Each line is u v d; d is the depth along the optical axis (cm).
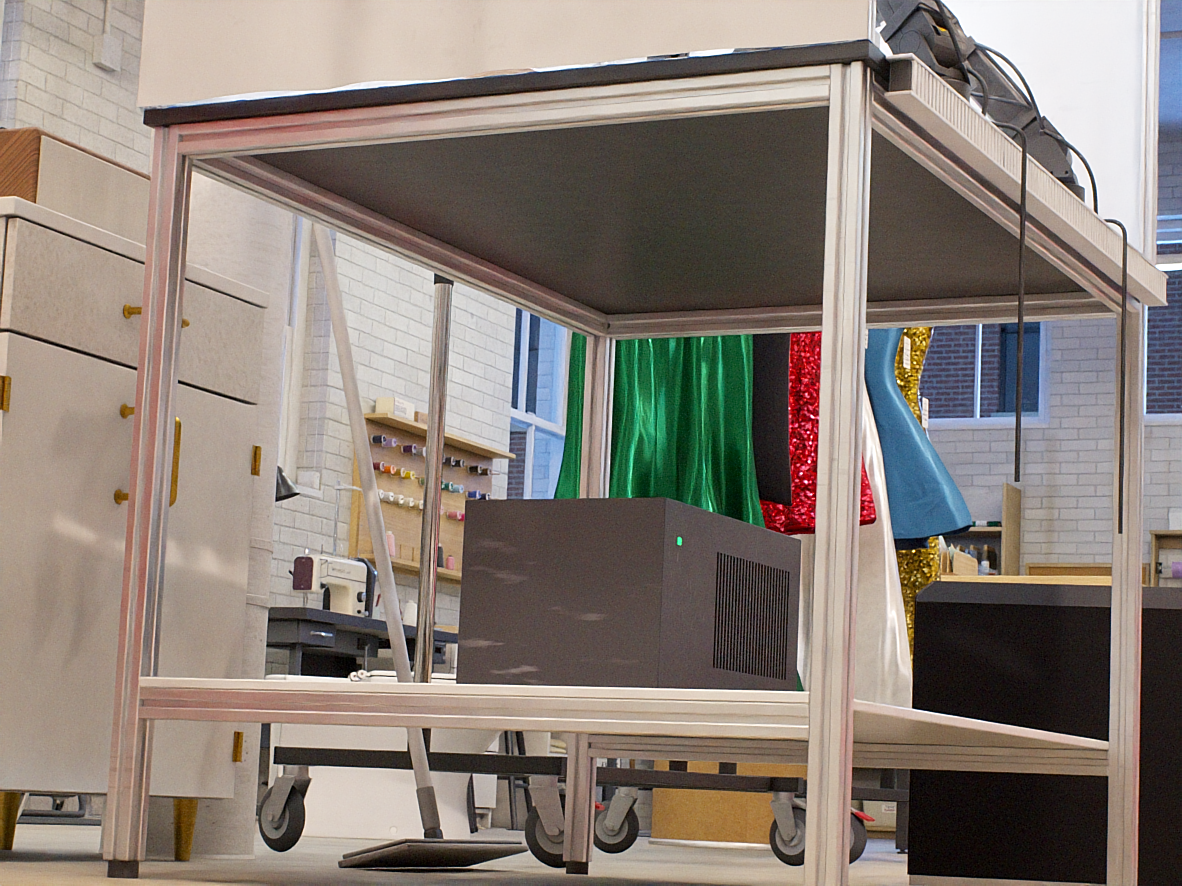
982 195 305.1
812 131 293.3
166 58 302.3
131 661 295.2
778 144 299.6
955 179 299.6
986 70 347.9
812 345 605.1
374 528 395.4
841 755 255.2
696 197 327.3
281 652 1006.3
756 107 271.9
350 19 290.5
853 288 261.6
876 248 351.8
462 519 1133.1
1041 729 406.0
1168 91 1412.9
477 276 368.6
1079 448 1497.9
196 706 290.3
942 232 340.5
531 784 433.6
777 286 380.0
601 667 292.8
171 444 299.9
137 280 357.1
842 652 256.4
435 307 455.1
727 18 269.7
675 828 771.6
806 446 601.3
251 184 316.4
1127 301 363.0
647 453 542.6
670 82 274.4
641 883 363.4
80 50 890.2
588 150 306.3
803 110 284.7
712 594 304.0
